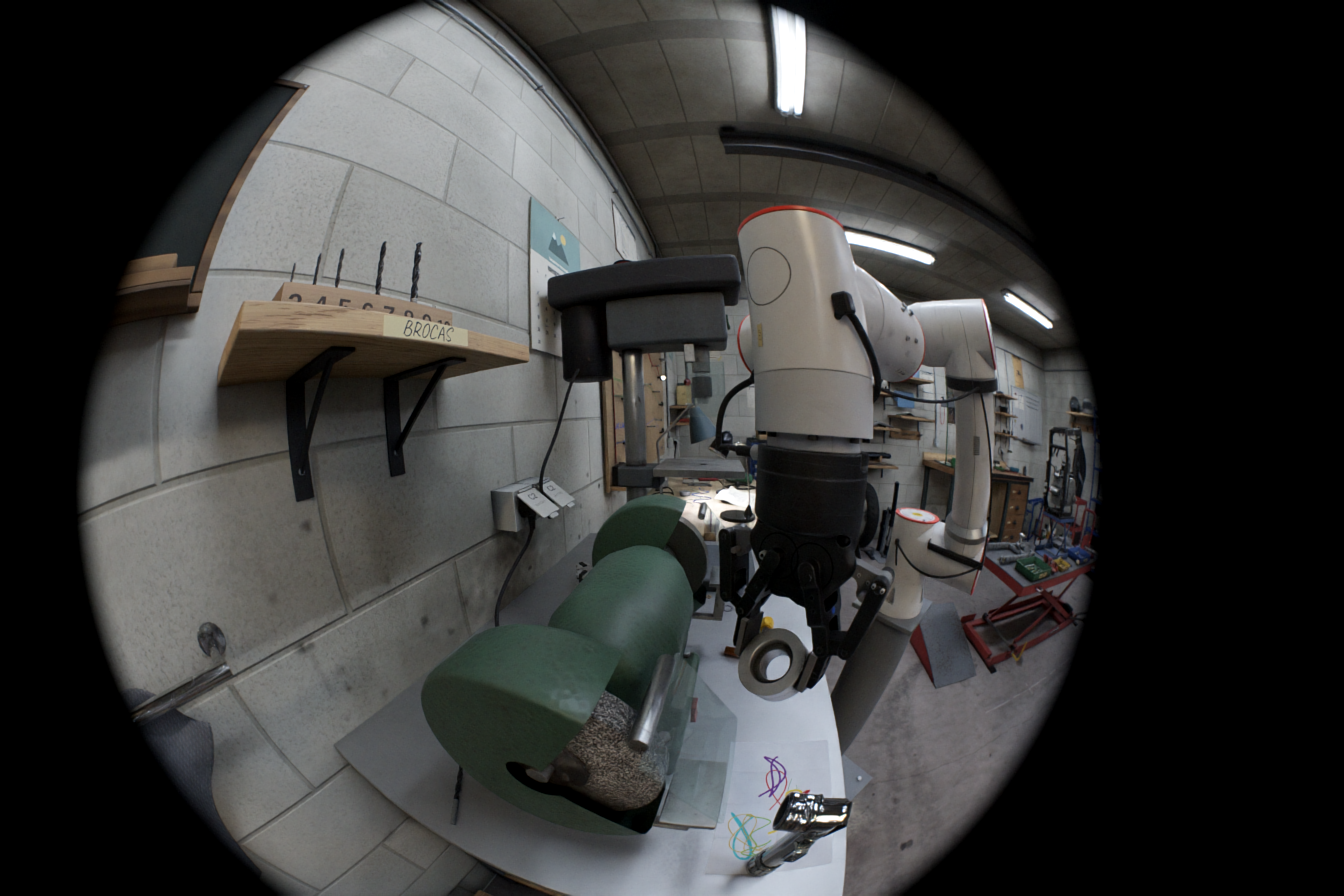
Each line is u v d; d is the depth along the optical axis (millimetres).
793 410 149
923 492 2230
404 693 366
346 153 173
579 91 633
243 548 189
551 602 645
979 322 169
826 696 305
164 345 71
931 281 1411
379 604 357
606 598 259
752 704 334
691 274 545
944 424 2008
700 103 646
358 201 236
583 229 903
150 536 77
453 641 485
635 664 214
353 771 245
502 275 559
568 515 897
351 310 168
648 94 637
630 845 169
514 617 590
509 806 216
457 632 496
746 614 220
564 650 155
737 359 2845
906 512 480
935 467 1963
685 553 446
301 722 205
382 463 368
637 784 141
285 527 241
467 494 527
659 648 233
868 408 133
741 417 2953
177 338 85
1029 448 1216
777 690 180
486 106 351
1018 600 716
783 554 189
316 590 272
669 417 2444
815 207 1257
